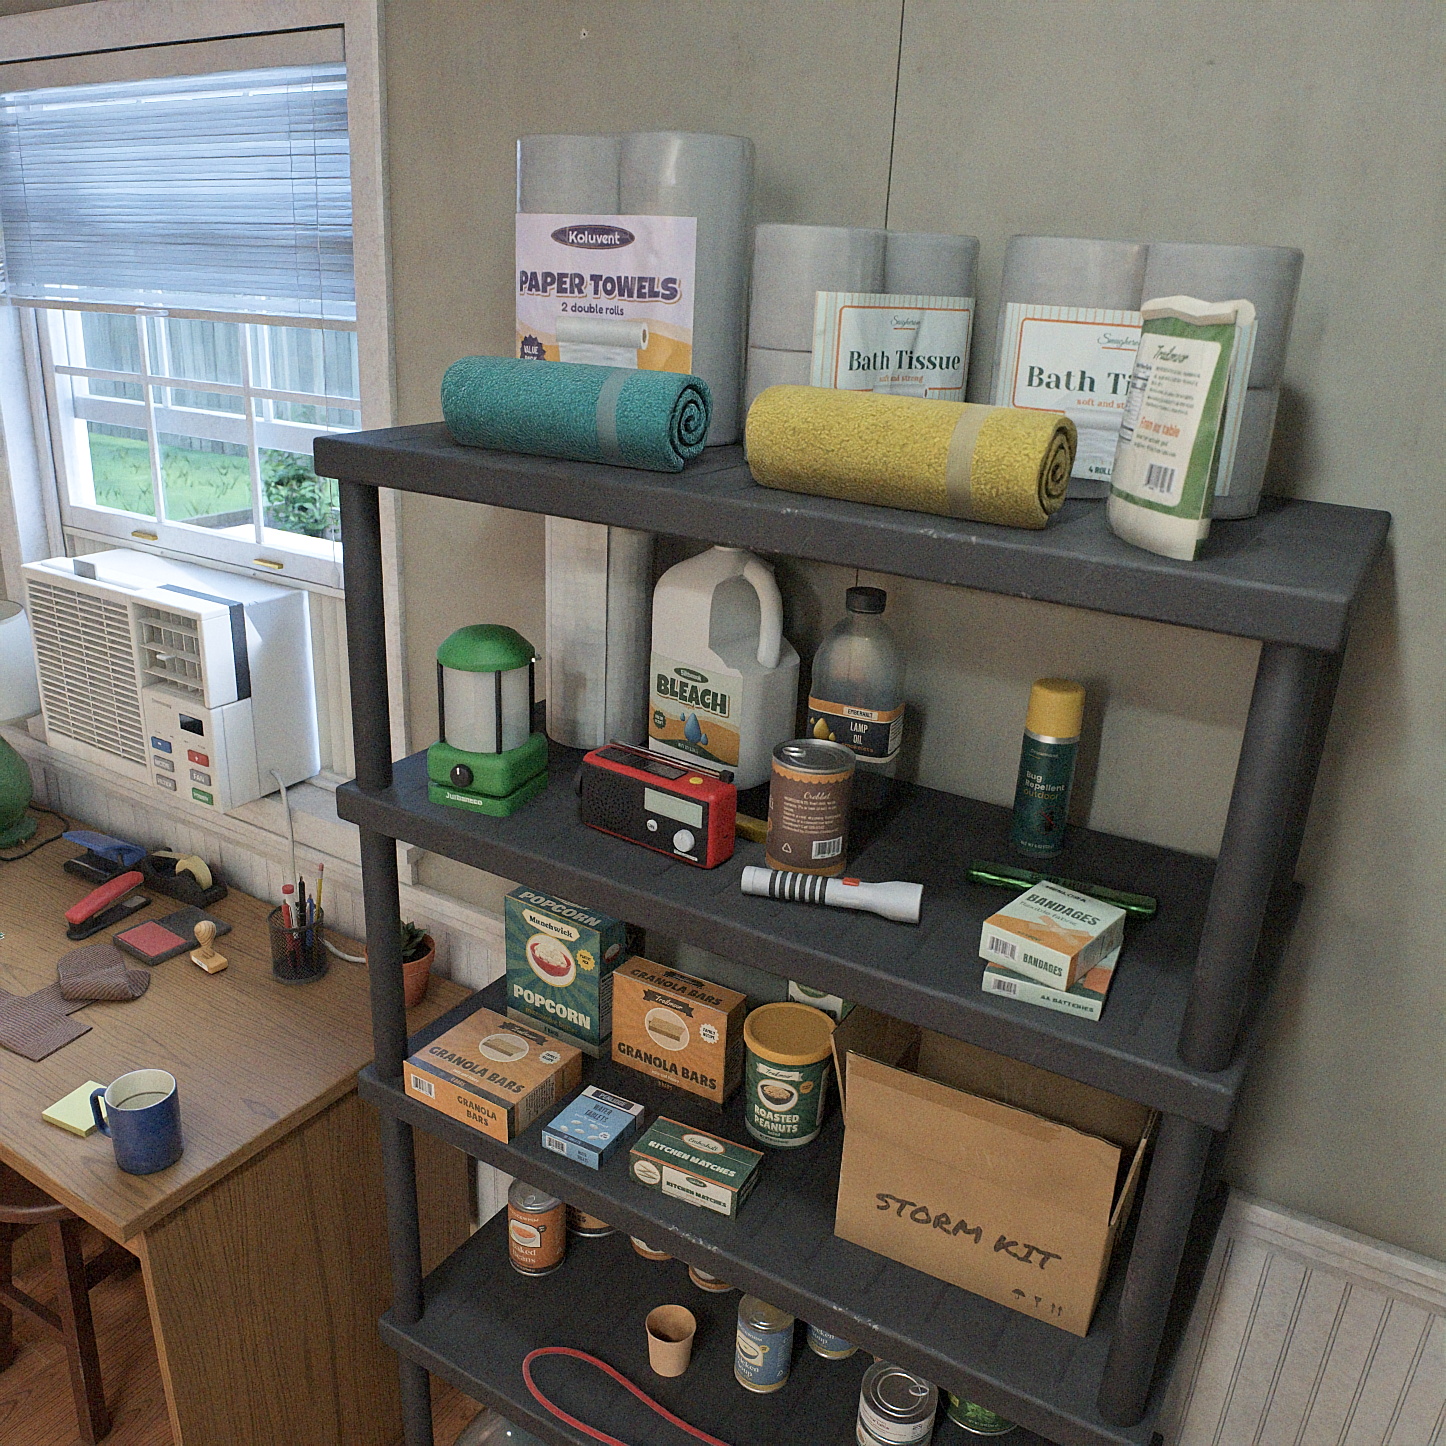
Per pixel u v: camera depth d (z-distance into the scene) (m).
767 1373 1.452
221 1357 1.563
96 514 2.166
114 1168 1.447
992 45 1.129
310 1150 1.629
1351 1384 1.307
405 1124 1.433
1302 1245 1.283
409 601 1.731
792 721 1.346
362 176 1.543
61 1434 1.912
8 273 2.040
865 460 0.912
